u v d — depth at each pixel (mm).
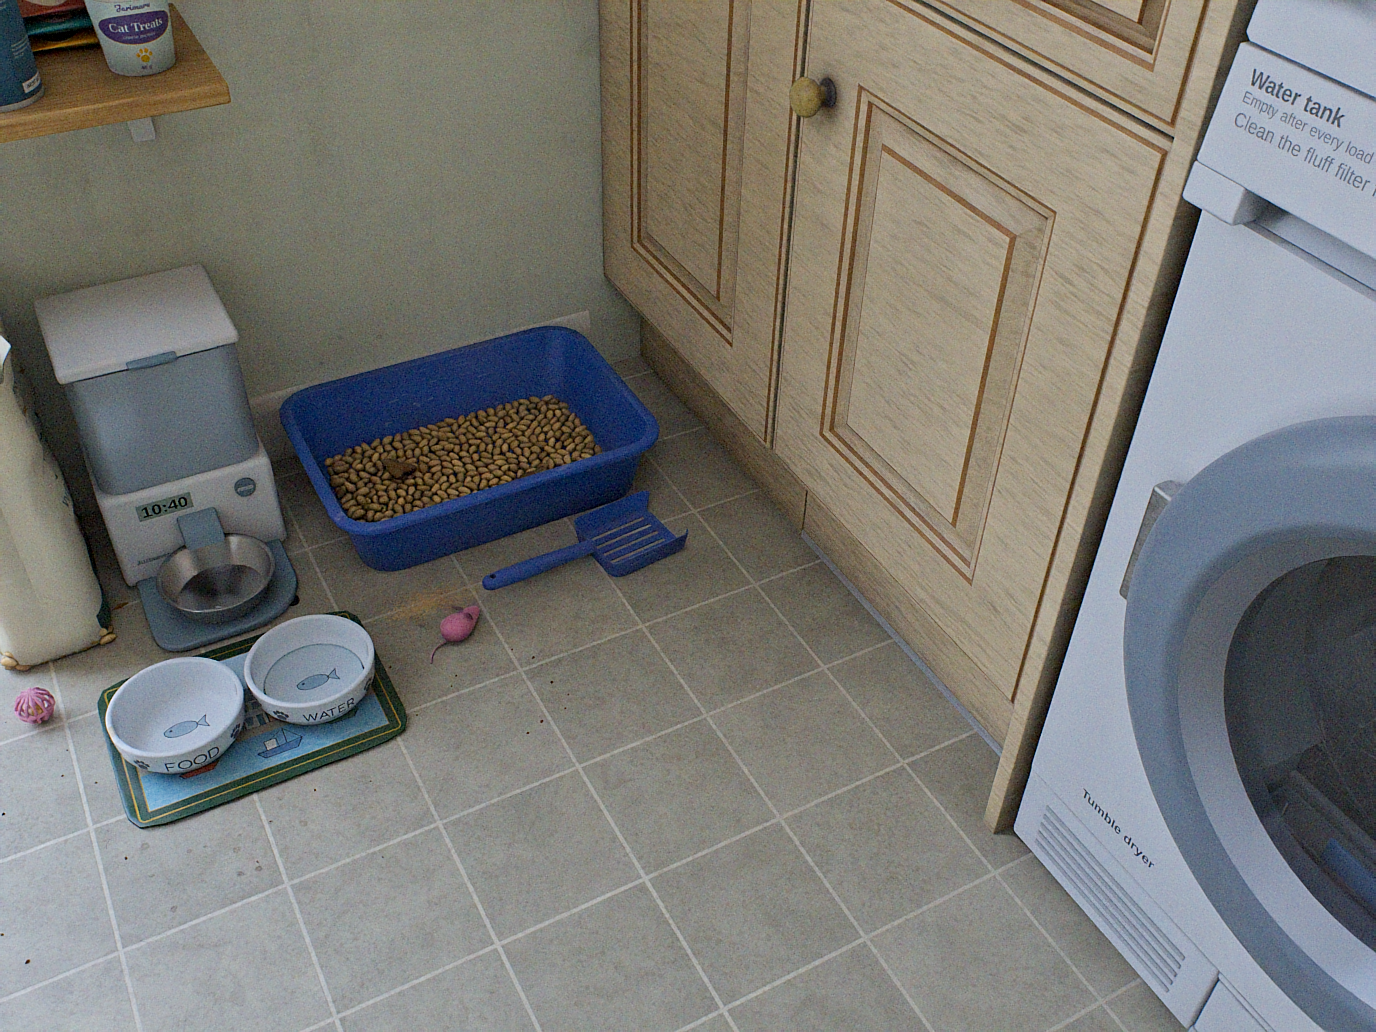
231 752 1362
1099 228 950
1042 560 1127
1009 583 1180
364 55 1485
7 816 1301
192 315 1436
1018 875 1279
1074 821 1197
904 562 1331
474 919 1227
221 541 1550
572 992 1174
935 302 1154
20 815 1302
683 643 1503
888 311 1223
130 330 1410
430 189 1623
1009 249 1046
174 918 1220
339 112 1509
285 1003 1159
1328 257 782
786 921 1234
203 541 1514
